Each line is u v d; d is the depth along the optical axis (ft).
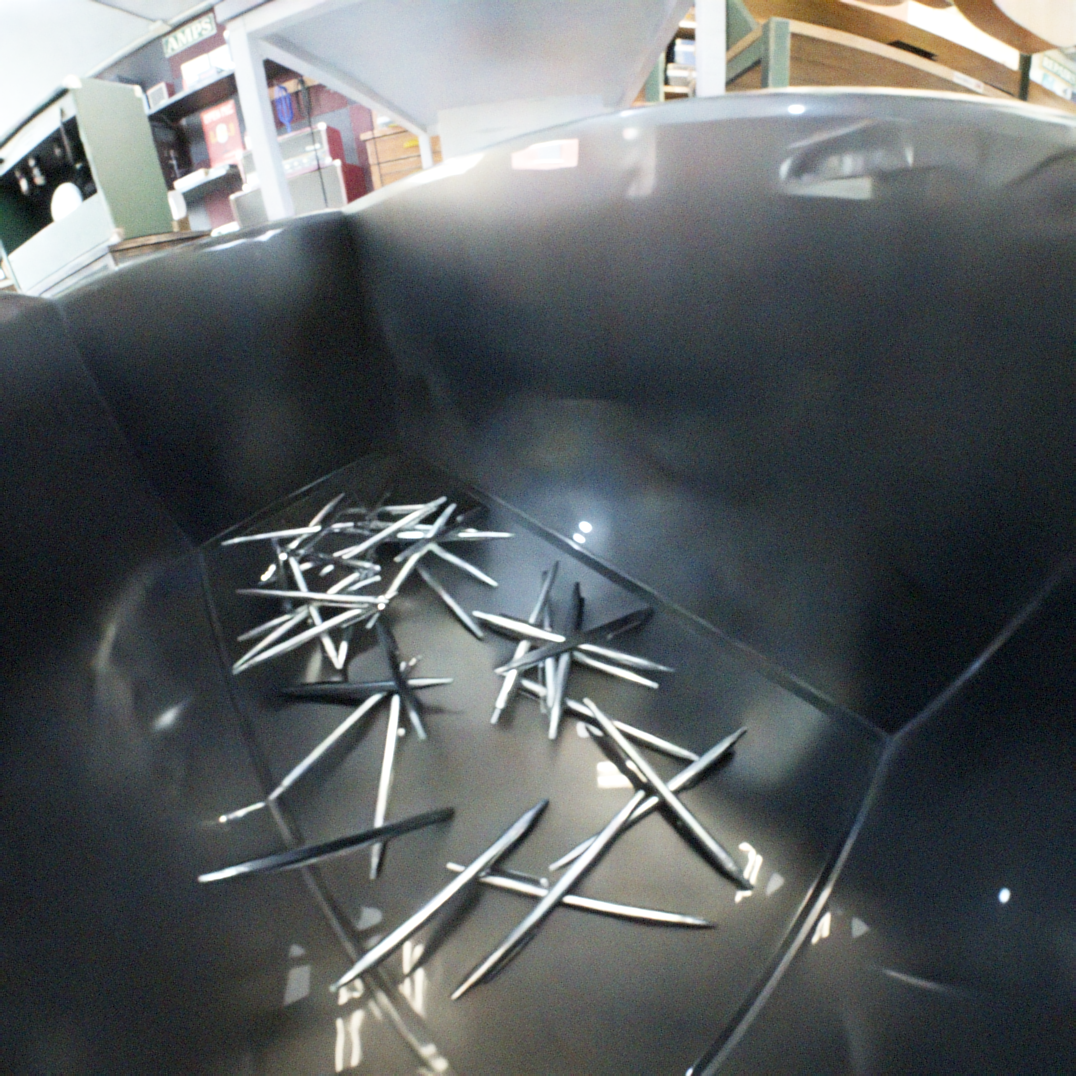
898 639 0.551
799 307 0.442
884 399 0.421
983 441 0.348
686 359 0.606
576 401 0.833
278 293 1.102
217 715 0.664
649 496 0.829
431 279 0.960
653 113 0.416
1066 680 0.230
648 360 0.657
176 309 0.910
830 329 0.428
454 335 1.016
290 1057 0.202
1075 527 0.293
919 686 0.549
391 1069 0.287
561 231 0.629
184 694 0.565
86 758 0.254
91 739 0.276
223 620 1.049
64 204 1.955
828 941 0.353
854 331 0.407
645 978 0.442
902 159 0.265
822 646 0.680
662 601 0.964
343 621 0.944
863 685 0.642
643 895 0.539
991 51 3.353
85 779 0.237
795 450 0.551
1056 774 0.185
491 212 0.708
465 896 0.556
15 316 0.421
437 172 0.746
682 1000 0.410
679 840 0.599
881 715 0.634
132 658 0.450
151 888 0.229
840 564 0.580
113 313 0.789
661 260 0.540
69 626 0.332
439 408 1.289
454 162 0.700
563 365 0.803
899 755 0.556
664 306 0.581
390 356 1.369
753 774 0.667
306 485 1.500
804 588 0.656
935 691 0.527
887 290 0.354
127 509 0.727
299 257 1.094
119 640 0.437
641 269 0.571
